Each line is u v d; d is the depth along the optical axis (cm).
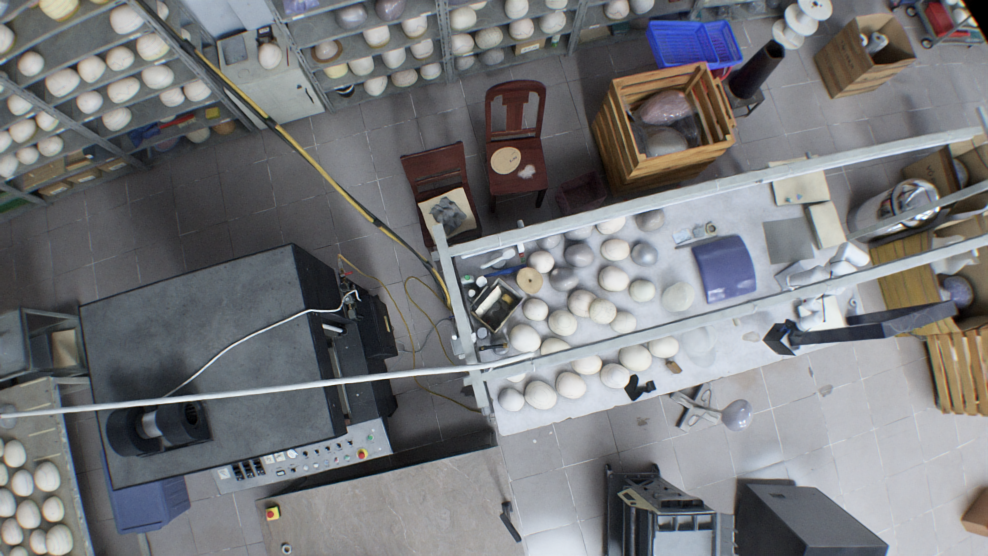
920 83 397.4
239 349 212.9
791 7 379.6
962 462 369.3
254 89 338.0
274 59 325.0
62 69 271.4
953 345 356.0
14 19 227.5
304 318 213.7
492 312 309.2
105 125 328.4
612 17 362.4
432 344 382.3
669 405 376.6
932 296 323.4
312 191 393.3
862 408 374.5
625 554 333.3
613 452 374.2
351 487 298.2
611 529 357.5
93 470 376.6
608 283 306.1
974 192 209.3
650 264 311.1
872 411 374.2
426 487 297.8
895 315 267.6
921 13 383.6
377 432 294.7
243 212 392.6
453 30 337.0
